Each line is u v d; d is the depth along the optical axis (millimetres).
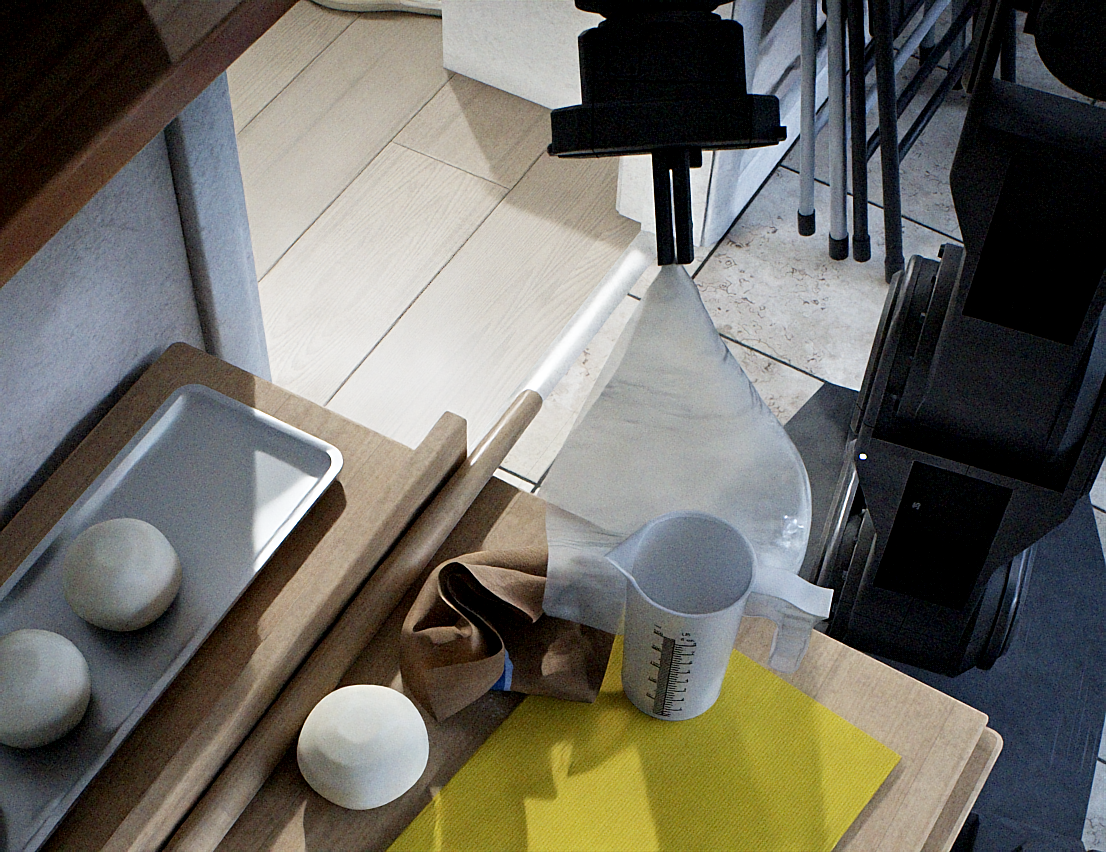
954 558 1538
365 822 987
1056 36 1006
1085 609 1768
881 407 1400
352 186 2278
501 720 1018
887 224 2122
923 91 2390
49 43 560
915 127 2083
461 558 1037
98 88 549
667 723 1014
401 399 2104
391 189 2276
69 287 1057
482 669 980
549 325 2163
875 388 1326
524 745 1007
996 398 1274
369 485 1120
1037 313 1215
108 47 559
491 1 2246
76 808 1009
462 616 1037
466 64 2366
